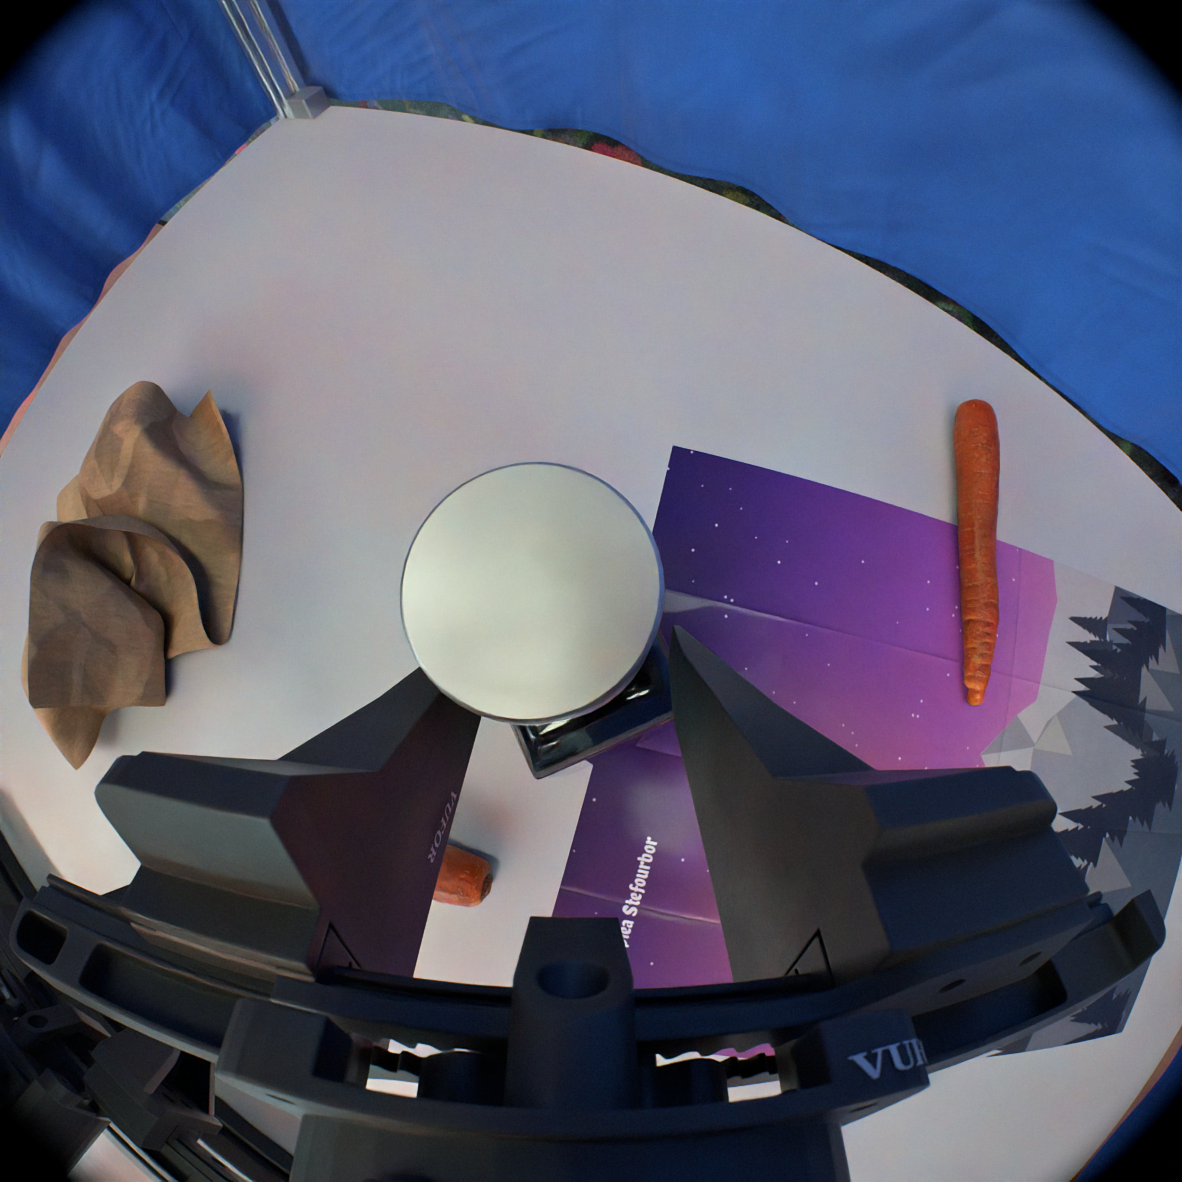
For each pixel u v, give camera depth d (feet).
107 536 0.771
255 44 0.916
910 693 0.799
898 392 0.909
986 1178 0.539
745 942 0.260
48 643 0.603
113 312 1.114
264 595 0.897
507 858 0.788
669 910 0.757
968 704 0.788
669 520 0.880
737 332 0.949
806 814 0.205
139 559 0.808
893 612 0.828
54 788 0.843
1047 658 0.790
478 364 0.963
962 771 0.174
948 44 0.457
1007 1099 0.598
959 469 0.828
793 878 0.213
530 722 0.253
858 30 0.517
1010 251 0.748
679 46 0.729
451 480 0.917
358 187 1.113
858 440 0.893
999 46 0.408
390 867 0.246
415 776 0.275
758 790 0.251
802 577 0.849
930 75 0.530
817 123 0.746
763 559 0.858
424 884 0.291
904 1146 0.604
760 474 0.888
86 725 0.760
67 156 0.755
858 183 0.815
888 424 0.897
